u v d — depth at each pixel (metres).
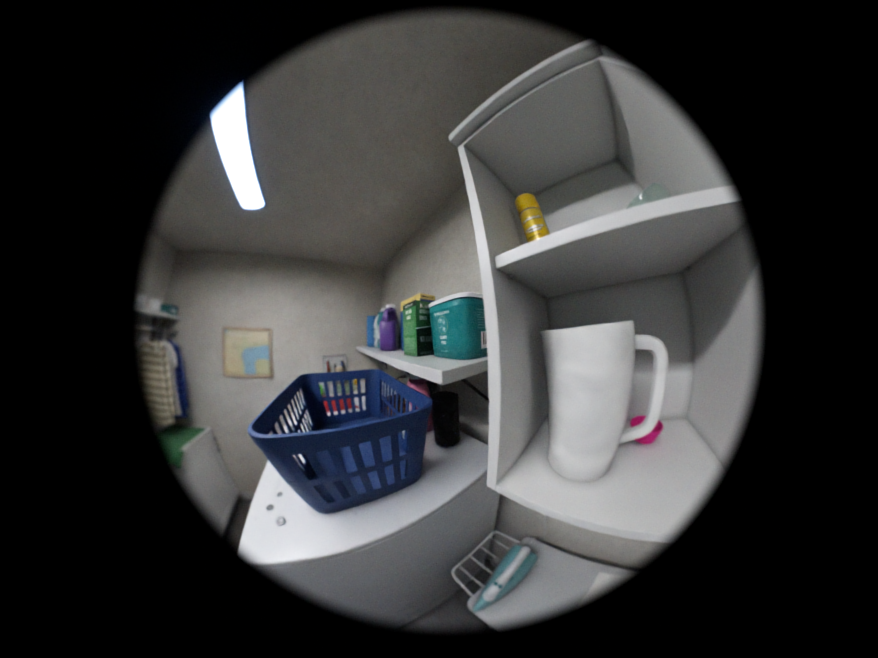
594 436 0.107
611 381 0.107
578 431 0.124
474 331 0.369
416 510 0.184
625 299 0.207
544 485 0.119
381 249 1.240
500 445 0.156
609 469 0.092
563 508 0.072
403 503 0.200
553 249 0.134
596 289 0.261
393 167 0.503
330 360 1.176
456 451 0.414
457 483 0.272
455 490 0.248
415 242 1.036
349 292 1.381
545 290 0.290
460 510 0.230
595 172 0.197
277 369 0.820
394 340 0.752
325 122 0.182
